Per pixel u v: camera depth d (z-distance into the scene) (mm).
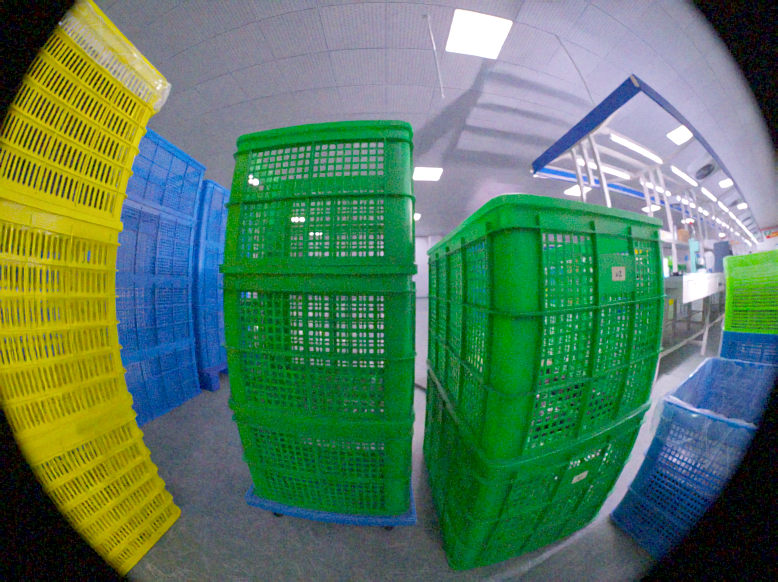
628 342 312
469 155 4263
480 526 286
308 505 440
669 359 1080
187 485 450
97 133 227
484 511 291
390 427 450
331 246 488
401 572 281
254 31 1448
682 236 1350
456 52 1903
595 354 303
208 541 250
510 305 328
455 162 4596
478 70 2137
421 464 804
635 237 318
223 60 1709
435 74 2300
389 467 452
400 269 475
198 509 363
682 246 1432
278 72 2131
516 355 317
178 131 2729
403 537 421
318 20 1486
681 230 1358
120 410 285
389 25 1609
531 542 271
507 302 332
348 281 485
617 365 310
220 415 1026
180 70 1588
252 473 448
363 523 412
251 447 455
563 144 1708
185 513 317
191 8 855
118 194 341
